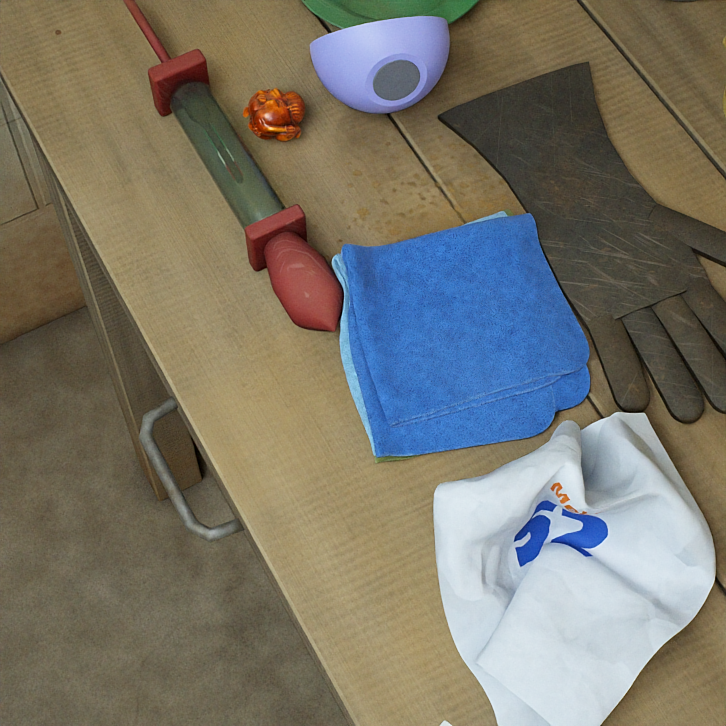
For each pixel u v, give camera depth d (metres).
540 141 1.026
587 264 0.974
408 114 1.056
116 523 1.767
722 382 0.929
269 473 0.915
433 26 0.989
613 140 1.043
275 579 0.884
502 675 0.823
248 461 0.919
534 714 0.830
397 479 0.912
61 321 1.910
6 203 1.681
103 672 1.675
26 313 1.868
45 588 1.726
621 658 0.818
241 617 1.706
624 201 1.001
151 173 1.032
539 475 0.827
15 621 1.706
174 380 0.948
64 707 1.655
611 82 1.069
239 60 1.083
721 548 0.886
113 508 1.777
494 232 0.977
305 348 0.959
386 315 0.949
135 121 1.055
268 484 0.911
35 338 1.898
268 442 0.925
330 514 0.900
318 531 0.895
